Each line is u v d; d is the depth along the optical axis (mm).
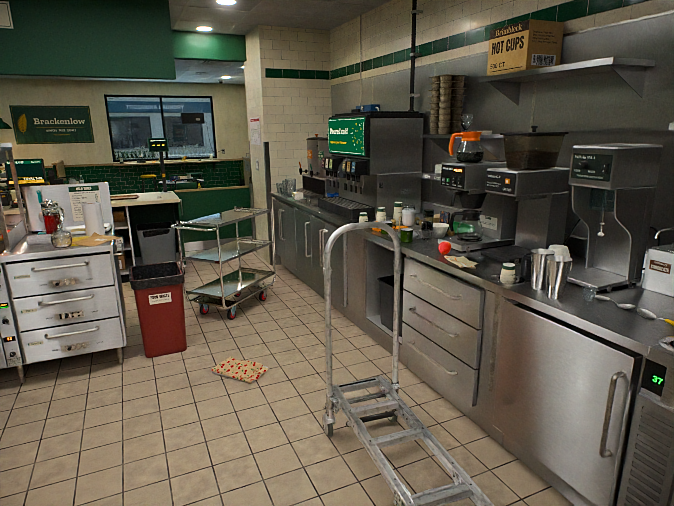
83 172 10545
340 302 4021
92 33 3407
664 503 1619
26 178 4744
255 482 2220
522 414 2149
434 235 3136
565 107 2667
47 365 3362
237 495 2142
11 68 3260
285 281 5148
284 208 5157
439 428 2599
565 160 2710
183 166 11404
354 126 3797
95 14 3387
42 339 3038
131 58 3547
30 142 10000
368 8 4416
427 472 2269
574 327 1871
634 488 1716
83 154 10468
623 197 1972
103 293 3126
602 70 2327
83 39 3393
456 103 3325
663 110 2190
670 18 2115
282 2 4166
